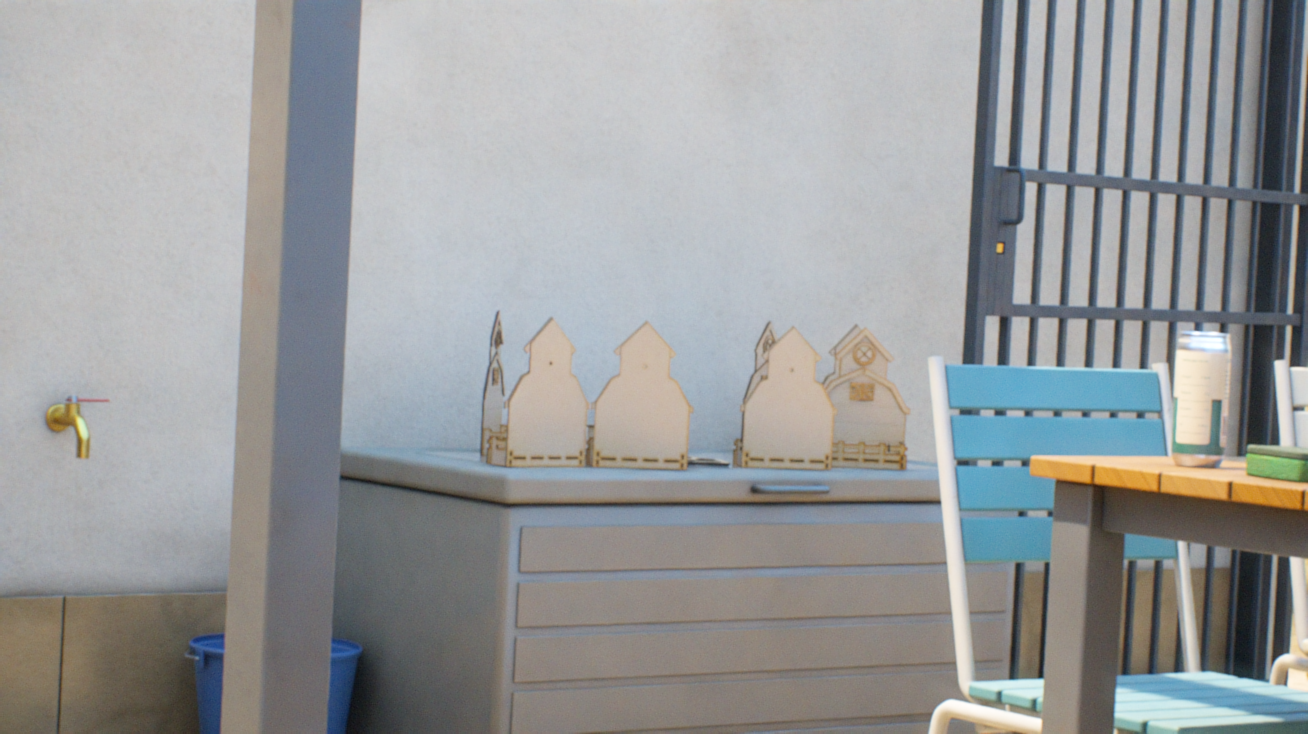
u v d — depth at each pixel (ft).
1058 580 11.879
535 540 17.549
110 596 18.338
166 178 18.411
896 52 21.560
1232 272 23.579
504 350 19.850
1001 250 20.524
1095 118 22.674
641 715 18.046
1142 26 22.889
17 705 18.039
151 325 18.412
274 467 13.339
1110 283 22.858
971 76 21.967
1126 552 13.795
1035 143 22.352
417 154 19.393
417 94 19.367
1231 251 22.598
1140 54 22.894
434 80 19.432
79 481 18.205
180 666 18.630
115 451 18.326
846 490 18.793
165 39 18.354
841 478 18.771
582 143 20.100
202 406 18.638
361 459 18.545
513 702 17.530
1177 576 13.963
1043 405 13.674
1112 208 22.825
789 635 18.641
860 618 18.968
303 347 13.383
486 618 17.568
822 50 21.185
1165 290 23.185
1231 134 22.574
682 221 20.595
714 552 18.280
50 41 17.935
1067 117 22.515
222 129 18.604
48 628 18.122
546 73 19.908
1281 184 23.059
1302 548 11.031
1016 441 13.554
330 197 13.415
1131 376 13.988
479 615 17.622
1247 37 23.521
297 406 13.383
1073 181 21.089
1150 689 13.207
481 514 17.625
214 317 18.648
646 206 20.420
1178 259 22.098
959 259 22.004
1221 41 23.366
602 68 20.155
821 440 18.993
